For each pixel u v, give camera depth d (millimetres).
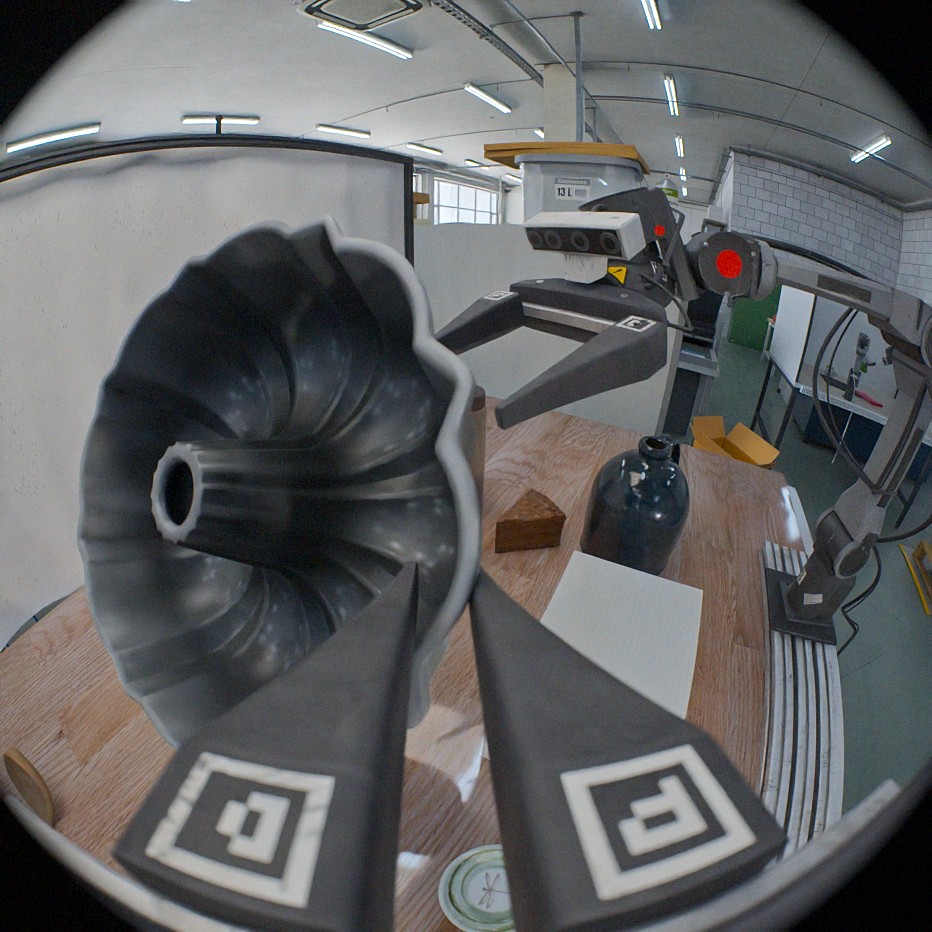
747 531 622
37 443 365
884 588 1320
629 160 779
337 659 65
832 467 2458
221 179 513
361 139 7273
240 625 225
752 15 1153
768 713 317
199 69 2372
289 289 199
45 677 294
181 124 3797
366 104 4993
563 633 349
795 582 422
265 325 225
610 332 213
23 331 306
